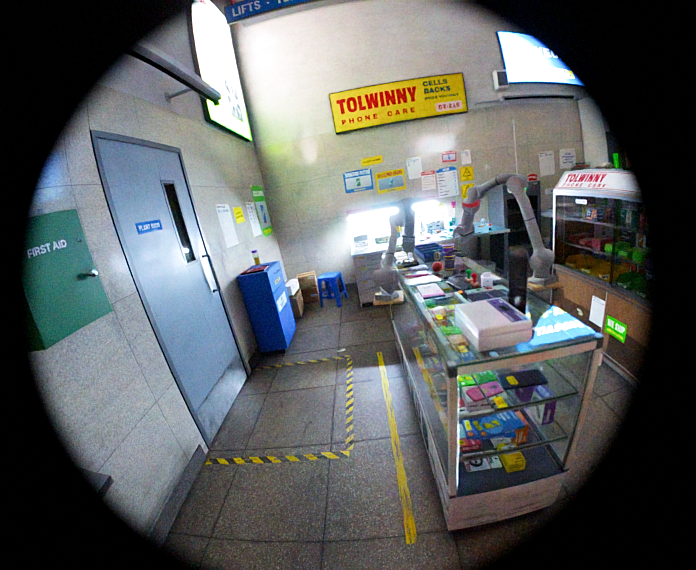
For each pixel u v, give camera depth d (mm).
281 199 4160
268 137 3887
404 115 3665
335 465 1566
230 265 2658
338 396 2154
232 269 2687
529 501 979
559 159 3758
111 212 1328
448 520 1025
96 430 1043
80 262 985
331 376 2420
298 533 1211
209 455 1773
